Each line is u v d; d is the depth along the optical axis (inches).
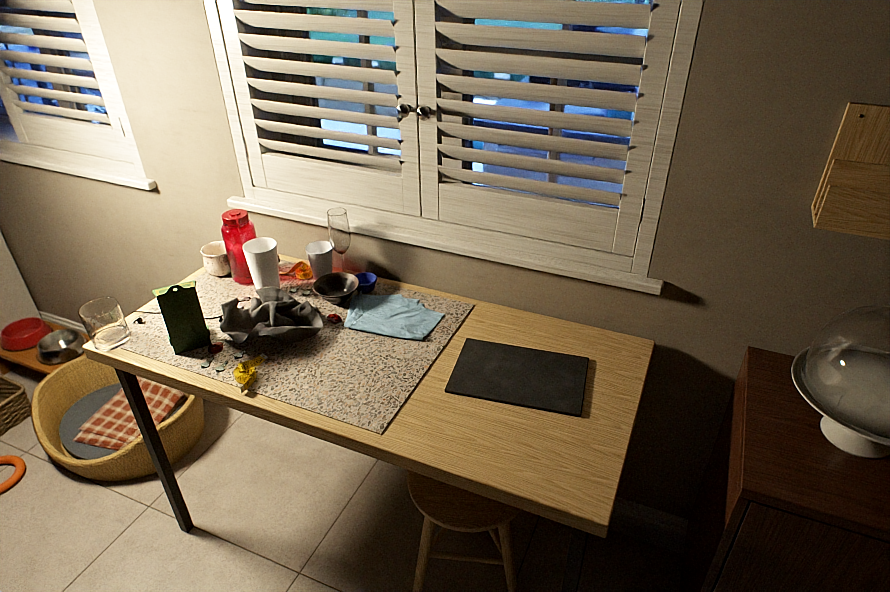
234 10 59.61
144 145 74.86
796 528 42.14
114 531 76.07
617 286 56.89
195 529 76.22
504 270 62.76
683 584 60.58
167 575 71.04
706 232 52.20
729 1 43.01
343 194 66.47
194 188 75.22
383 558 72.66
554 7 48.03
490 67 53.24
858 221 43.40
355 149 75.59
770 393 50.17
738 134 47.22
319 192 67.71
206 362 56.29
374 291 66.42
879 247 47.32
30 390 98.20
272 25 60.05
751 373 52.29
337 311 63.24
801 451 44.90
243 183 71.45
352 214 67.17
